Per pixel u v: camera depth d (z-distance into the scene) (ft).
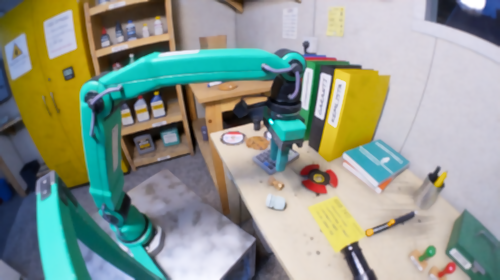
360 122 1.880
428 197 1.203
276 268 3.029
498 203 0.606
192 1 4.582
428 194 1.201
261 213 1.482
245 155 2.151
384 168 1.664
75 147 3.834
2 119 2.557
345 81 1.503
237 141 2.370
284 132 1.014
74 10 2.272
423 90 1.443
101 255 0.606
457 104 1.080
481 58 0.668
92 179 1.006
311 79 1.922
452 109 1.150
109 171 1.024
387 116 2.011
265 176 1.856
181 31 4.977
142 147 5.475
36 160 4.033
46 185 0.377
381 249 1.067
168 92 5.842
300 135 1.053
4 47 1.384
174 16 4.622
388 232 1.178
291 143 1.071
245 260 2.207
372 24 1.765
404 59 1.552
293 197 1.614
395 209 1.358
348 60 2.350
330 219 1.379
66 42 2.546
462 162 1.100
